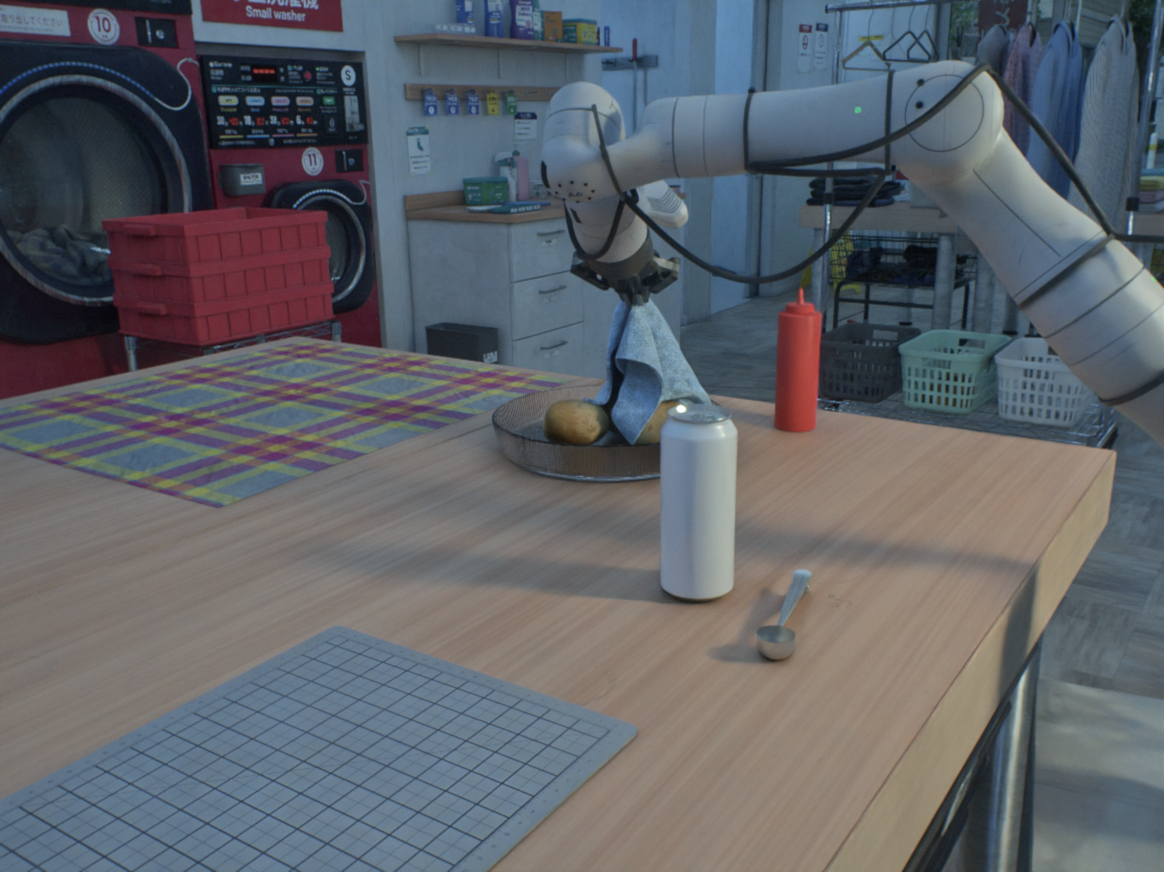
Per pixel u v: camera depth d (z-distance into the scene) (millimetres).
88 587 999
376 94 4082
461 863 614
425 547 1076
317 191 3796
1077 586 2796
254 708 781
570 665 838
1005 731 1385
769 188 7153
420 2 4203
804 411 1434
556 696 794
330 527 1134
